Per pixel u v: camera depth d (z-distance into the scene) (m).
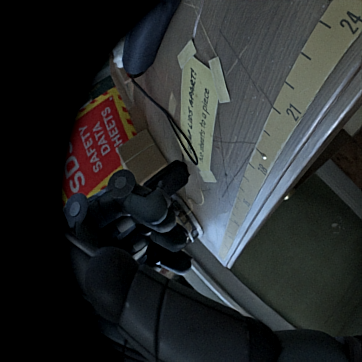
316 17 0.098
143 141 0.369
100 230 0.079
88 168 0.353
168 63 0.200
